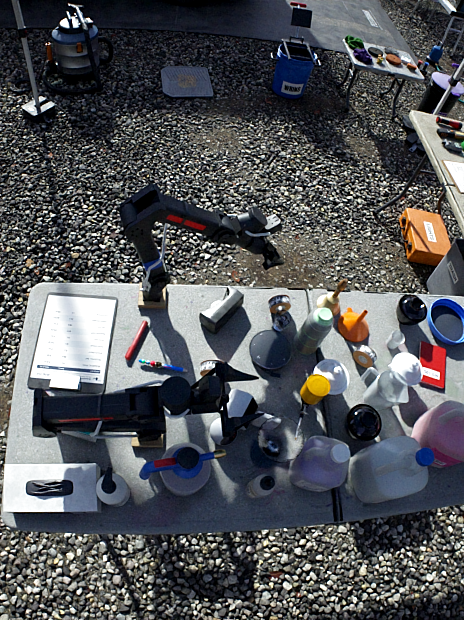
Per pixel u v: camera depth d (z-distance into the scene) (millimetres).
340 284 1305
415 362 1233
